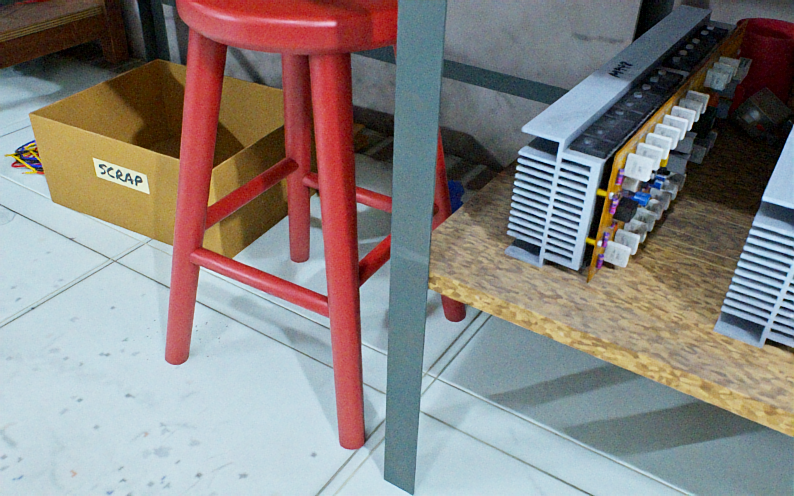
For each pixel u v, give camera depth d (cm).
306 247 108.6
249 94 127.5
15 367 90.4
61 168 116.2
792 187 50.1
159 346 94.3
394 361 68.1
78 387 88.0
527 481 78.7
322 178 69.2
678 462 81.4
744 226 68.3
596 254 59.1
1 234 114.0
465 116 135.3
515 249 63.4
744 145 82.5
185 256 83.0
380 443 82.5
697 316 57.2
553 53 120.4
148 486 76.7
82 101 121.4
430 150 54.5
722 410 88.1
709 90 77.0
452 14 127.1
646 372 53.9
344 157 68.1
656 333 55.4
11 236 113.7
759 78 85.8
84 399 86.4
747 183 75.2
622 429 85.1
